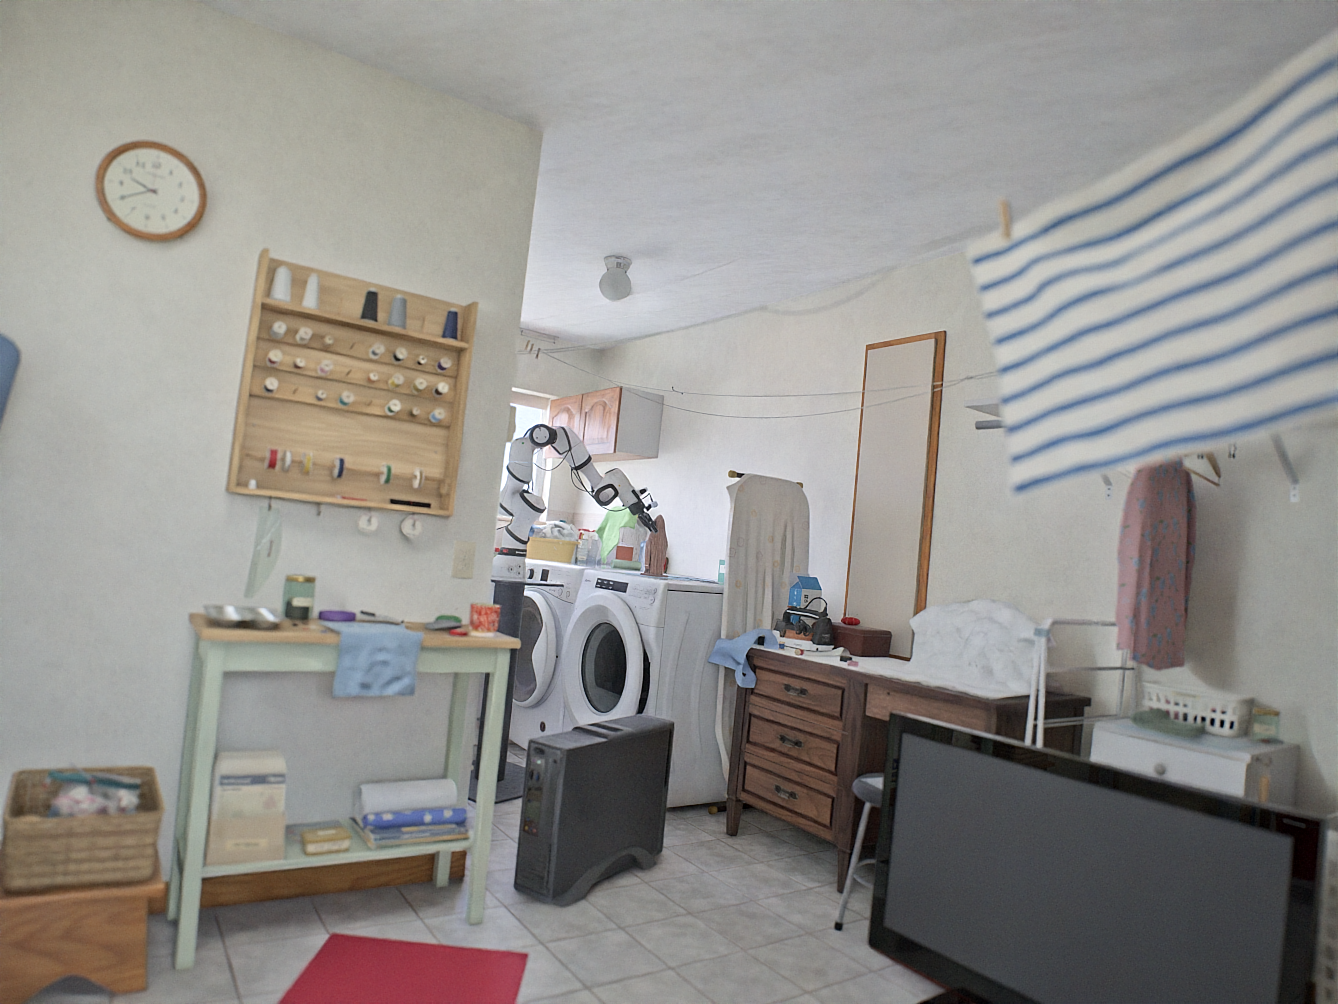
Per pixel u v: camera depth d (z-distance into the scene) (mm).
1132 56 2020
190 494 2168
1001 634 2652
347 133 2396
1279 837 1528
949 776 2129
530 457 3710
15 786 1852
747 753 3210
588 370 5769
